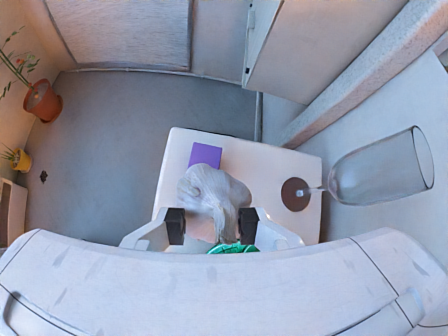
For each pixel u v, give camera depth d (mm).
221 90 1057
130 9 574
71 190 776
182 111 982
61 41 653
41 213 701
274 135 813
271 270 52
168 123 952
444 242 84
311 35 243
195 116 986
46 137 812
